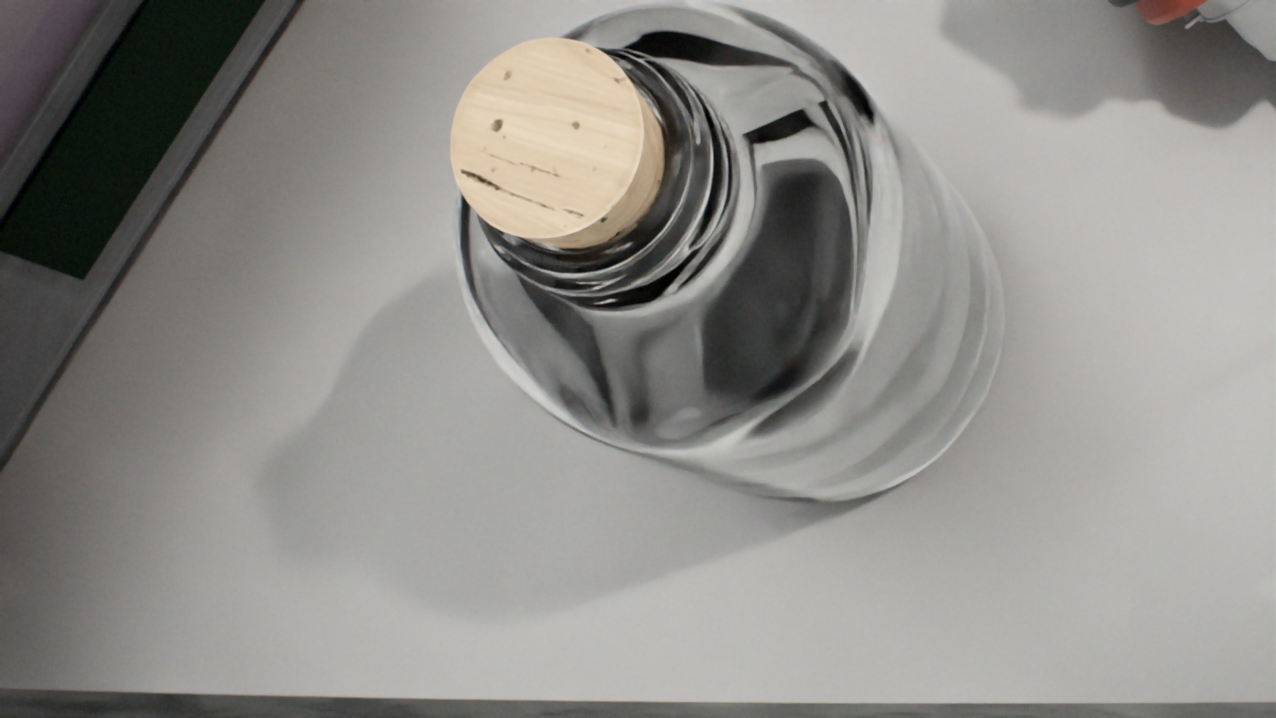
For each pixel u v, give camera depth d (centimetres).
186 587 32.4
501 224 21.5
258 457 32.4
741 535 31.1
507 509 31.7
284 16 32.2
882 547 30.8
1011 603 30.4
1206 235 30.6
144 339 32.9
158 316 33.0
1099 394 30.6
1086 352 30.7
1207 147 30.7
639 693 31.1
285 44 33.2
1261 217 30.5
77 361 33.1
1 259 29.8
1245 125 30.7
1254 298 30.4
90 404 33.0
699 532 31.2
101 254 31.6
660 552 31.3
